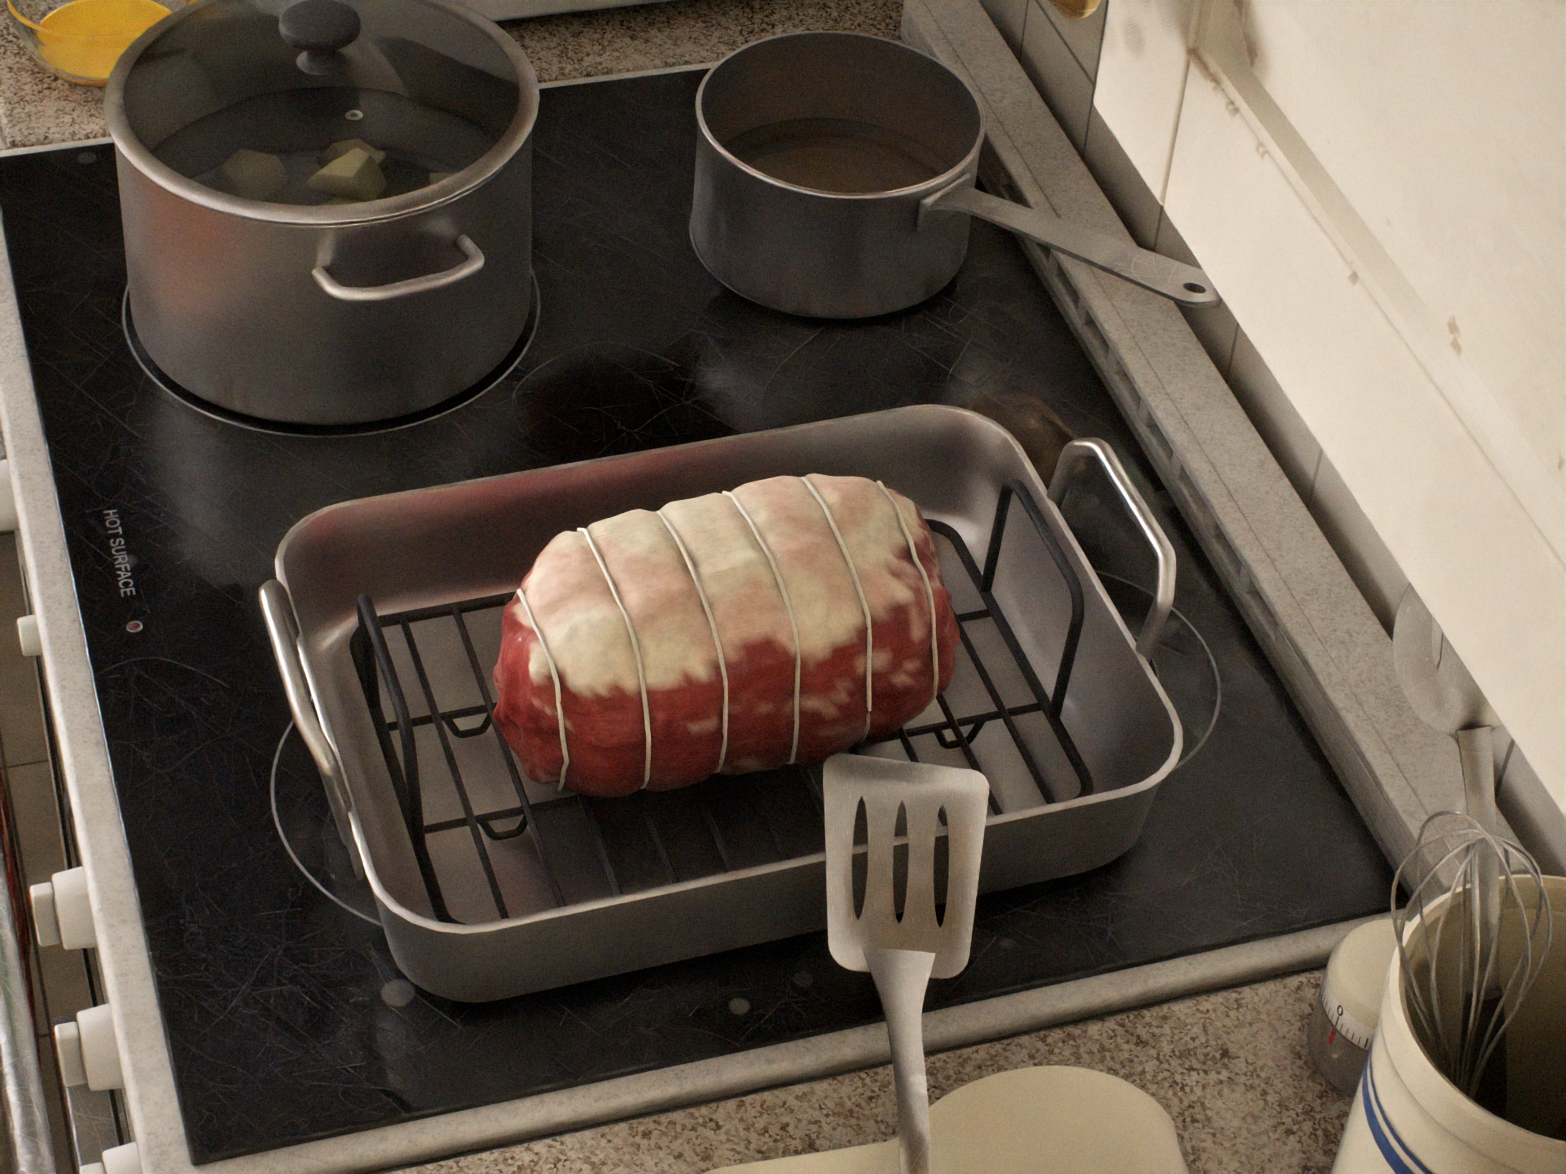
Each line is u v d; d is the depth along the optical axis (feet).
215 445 5.088
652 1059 4.195
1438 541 2.495
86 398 5.155
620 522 4.386
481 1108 4.127
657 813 4.530
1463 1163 3.634
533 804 4.437
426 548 4.758
